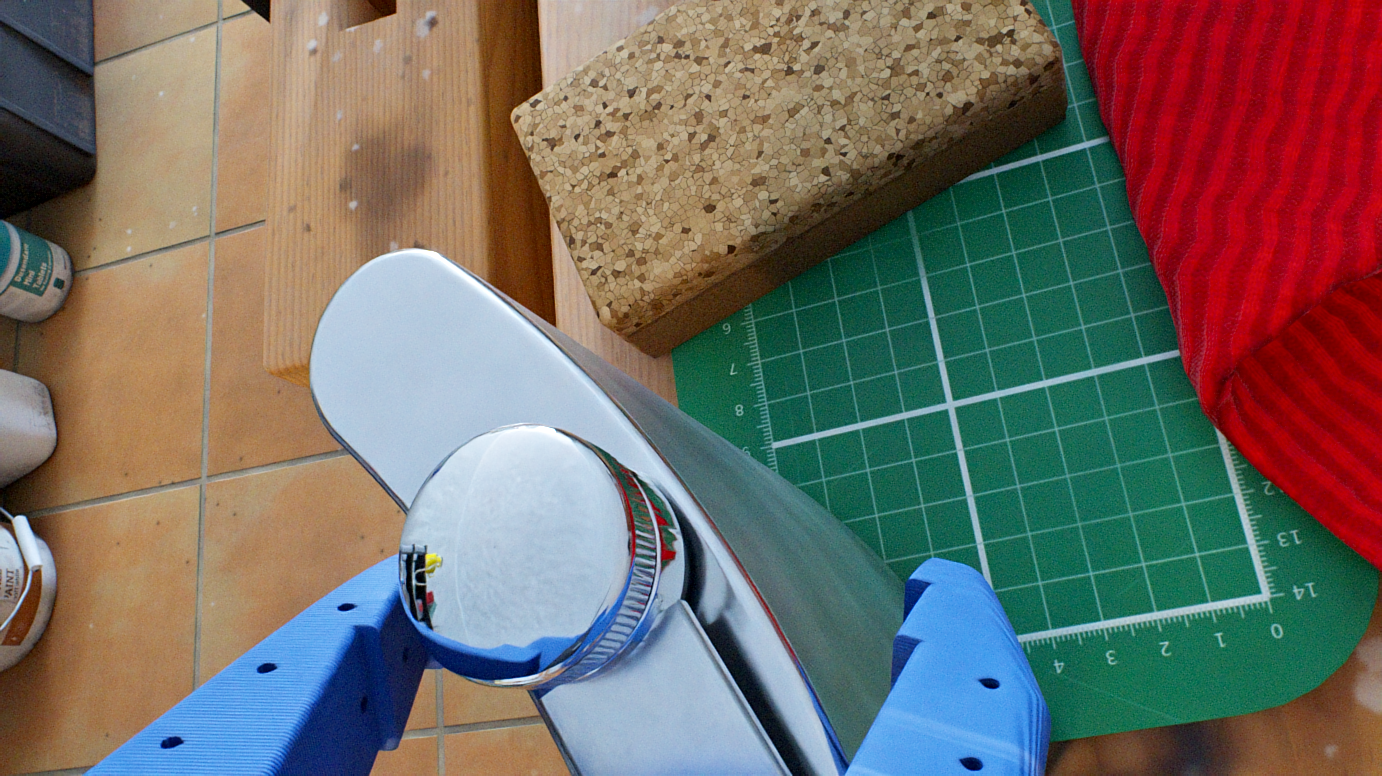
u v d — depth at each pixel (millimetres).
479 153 313
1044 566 234
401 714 108
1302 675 214
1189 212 225
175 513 1418
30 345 1575
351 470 1347
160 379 1481
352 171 325
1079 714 225
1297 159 222
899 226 262
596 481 97
